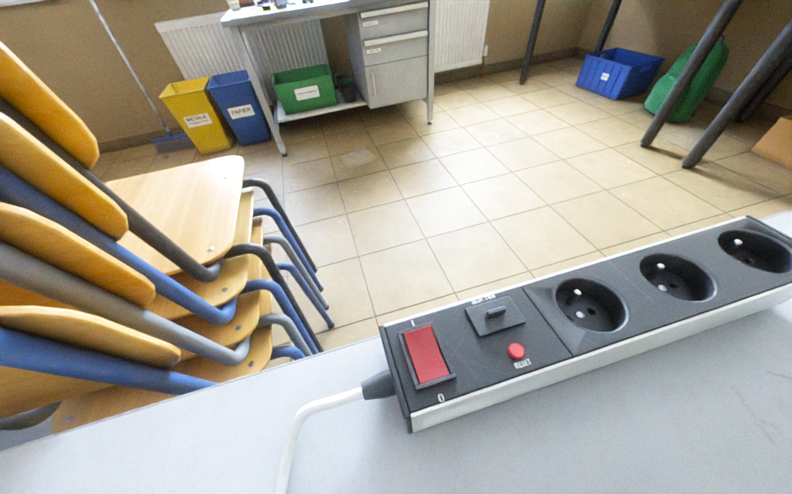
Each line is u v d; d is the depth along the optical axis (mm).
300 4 1533
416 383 150
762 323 203
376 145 1981
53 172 218
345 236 1389
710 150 1580
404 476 164
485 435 174
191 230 518
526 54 2313
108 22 1837
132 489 172
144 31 1909
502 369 154
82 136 251
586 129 1859
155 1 1827
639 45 2272
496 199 1469
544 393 186
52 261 218
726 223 208
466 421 180
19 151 201
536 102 2205
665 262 200
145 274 308
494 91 2429
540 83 2453
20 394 262
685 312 166
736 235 206
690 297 188
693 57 1333
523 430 174
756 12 1660
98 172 2103
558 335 164
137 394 495
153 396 490
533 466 162
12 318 179
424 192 1567
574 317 186
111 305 255
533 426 175
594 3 2519
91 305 241
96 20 1817
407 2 1577
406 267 1222
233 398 203
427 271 1197
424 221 1408
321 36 2106
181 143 2206
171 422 196
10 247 191
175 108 1865
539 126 1945
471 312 176
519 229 1311
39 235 198
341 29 2187
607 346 158
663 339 181
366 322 1063
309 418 190
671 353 196
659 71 2185
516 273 1148
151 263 469
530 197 1455
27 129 223
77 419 476
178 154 2181
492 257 1215
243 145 2157
